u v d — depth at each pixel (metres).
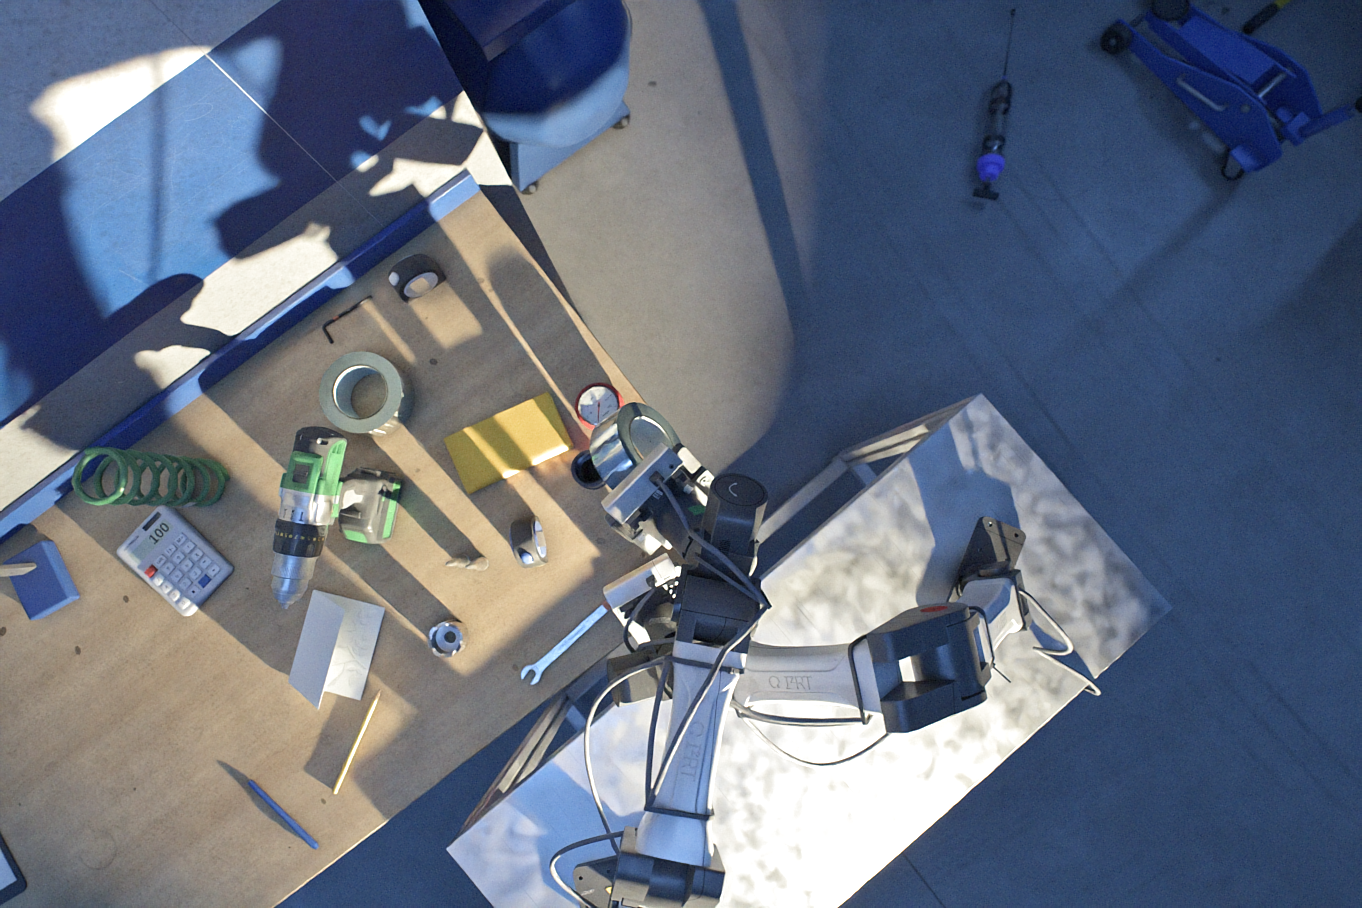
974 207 1.982
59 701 1.009
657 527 0.757
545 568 1.021
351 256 1.003
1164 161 1.990
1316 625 1.897
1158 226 1.977
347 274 1.023
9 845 0.995
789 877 0.965
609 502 0.693
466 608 1.017
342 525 0.958
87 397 0.903
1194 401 1.941
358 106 0.788
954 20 2.021
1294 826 1.860
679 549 0.728
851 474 1.930
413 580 1.020
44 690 1.010
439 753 1.003
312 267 0.980
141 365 0.920
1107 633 0.987
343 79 0.744
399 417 1.007
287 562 0.805
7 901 0.989
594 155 1.996
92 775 1.002
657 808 0.578
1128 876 1.853
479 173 1.045
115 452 0.833
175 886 0.991
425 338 1.045
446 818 1.869
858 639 0.648
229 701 1.009
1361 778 1.868
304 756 1.003
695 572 0.675
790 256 1.973
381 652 1.013
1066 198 1.983
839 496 1.926
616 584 0.840
